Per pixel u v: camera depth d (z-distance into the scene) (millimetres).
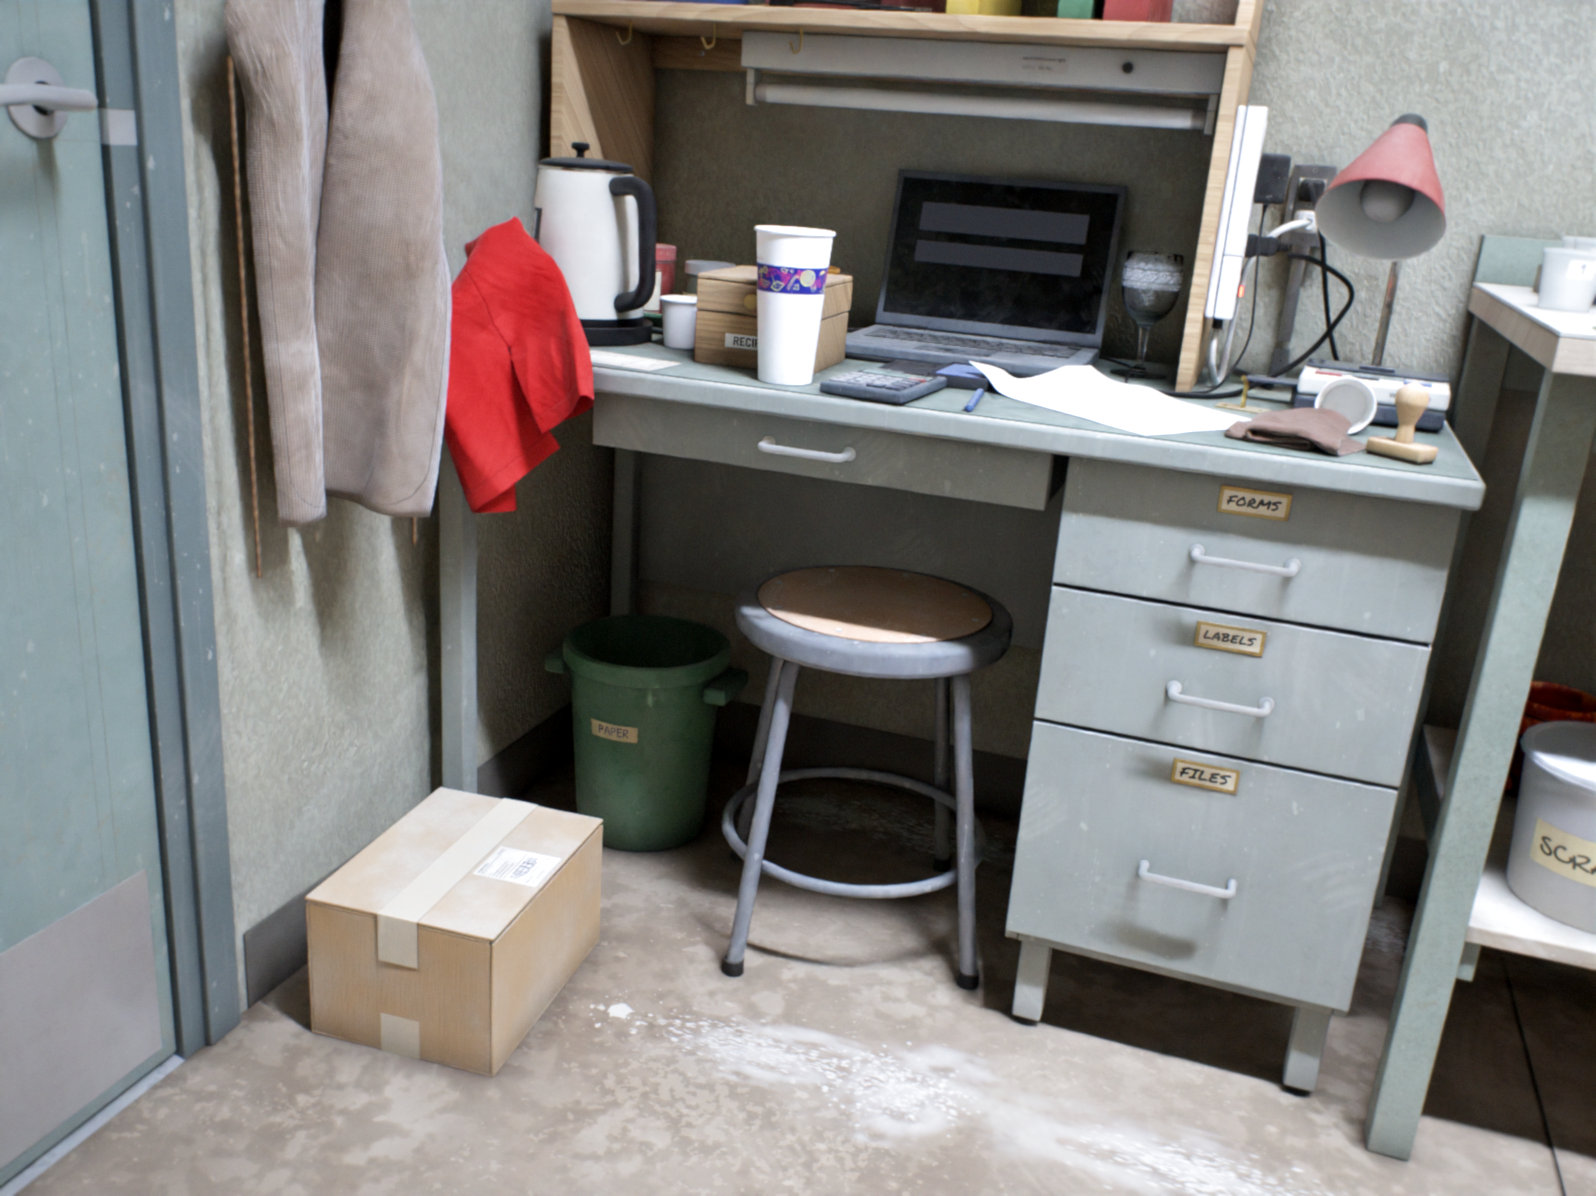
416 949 1509
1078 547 1484
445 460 1748
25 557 1223
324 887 1553
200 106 1322
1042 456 1472
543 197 1717
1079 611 1503
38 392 1206
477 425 1615
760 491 2200
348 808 1749
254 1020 1602
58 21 1163
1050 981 1794
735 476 2207
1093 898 1591
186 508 1374
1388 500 1367
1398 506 1366
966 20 1652
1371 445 1397
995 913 1947
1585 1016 1804
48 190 1182
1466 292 1822
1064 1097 1572
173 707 1418
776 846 2088
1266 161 1634
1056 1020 1713
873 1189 1411
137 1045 1461
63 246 1206
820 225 2084
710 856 2044
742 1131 1480
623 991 1707
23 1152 1335
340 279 1440
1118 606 1487
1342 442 1432
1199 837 1528
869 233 2063
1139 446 1407
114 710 1352
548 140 1938
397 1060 1552
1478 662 1366
